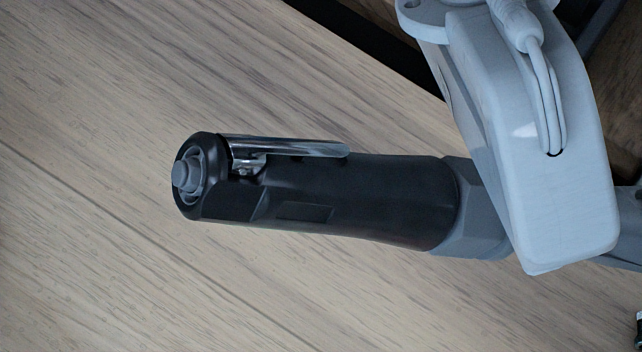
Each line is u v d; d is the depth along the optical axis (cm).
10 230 88.7
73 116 91.5
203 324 87.5
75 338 86.7
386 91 93.3
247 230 89.6
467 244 62.2
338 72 93.6
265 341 87.4
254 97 92.6
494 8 52.2
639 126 100.2
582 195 52.2
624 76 101.4
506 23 50.8
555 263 53.5
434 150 92.2
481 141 55.5
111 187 90.1
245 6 94.8
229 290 88.3
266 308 88.1
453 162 62.2
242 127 91.9
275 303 88.2
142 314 87.5
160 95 92.3
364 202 58.7
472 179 61.7
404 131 92.5
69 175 90.1
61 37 93.2
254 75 93.2
